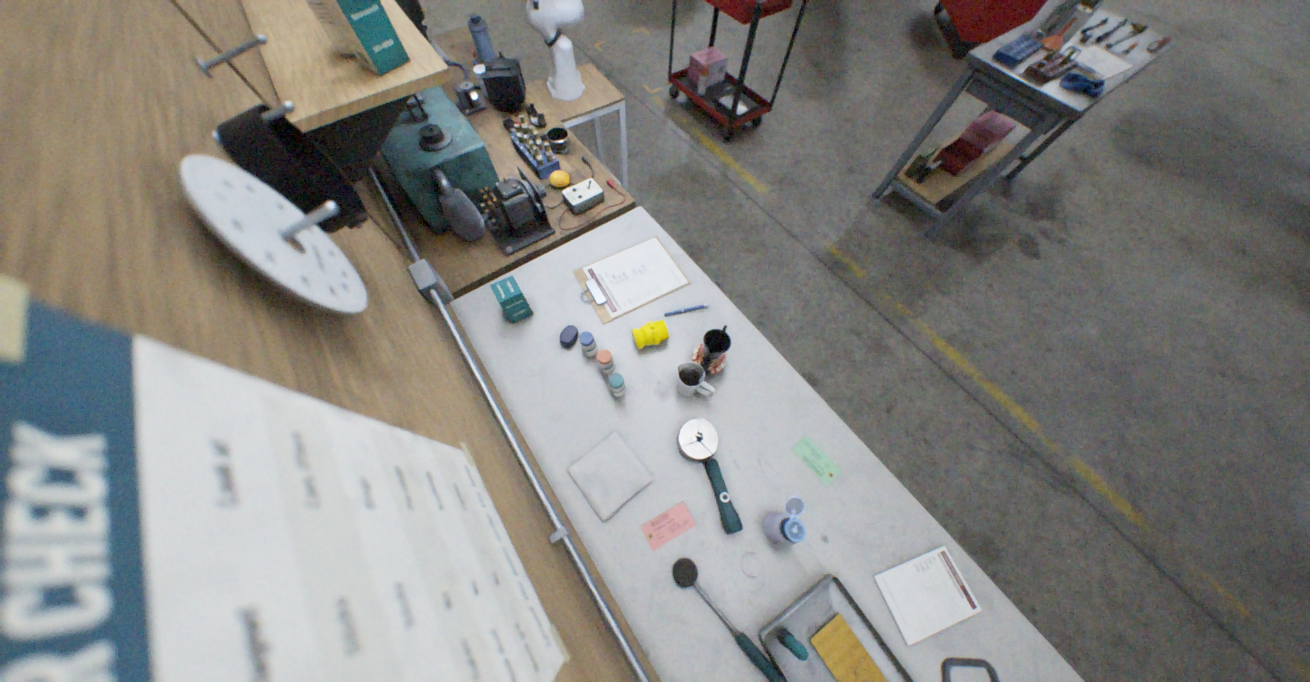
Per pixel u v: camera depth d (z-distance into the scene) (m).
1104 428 1.859
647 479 0.865
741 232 2.415
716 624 0.747
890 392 1.937
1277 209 2.594
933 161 2.457
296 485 0.199
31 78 0.185
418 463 0.342
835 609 0.759
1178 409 1.907
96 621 0.102
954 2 3.386
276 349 0.251
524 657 0.309
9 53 0.180
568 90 1.761
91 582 0.106
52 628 0.094
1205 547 1.614
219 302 0.226
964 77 1.827
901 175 2.403
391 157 1.015
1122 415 1.891
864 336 2.084
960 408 1.902
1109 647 1.452
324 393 0.273
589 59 3.303
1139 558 1.596
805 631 0.742
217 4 0.601
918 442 1.822
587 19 3.625
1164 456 1.797
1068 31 1.765
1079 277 2.288
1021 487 1.730
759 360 1.011
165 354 0.172
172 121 0.288
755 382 0.983
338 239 0.501
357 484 0.247
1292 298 2.238
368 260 0.575
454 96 1.529
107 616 0.105
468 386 0.699
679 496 0.856
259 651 0.137
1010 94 1.726
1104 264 2.338
